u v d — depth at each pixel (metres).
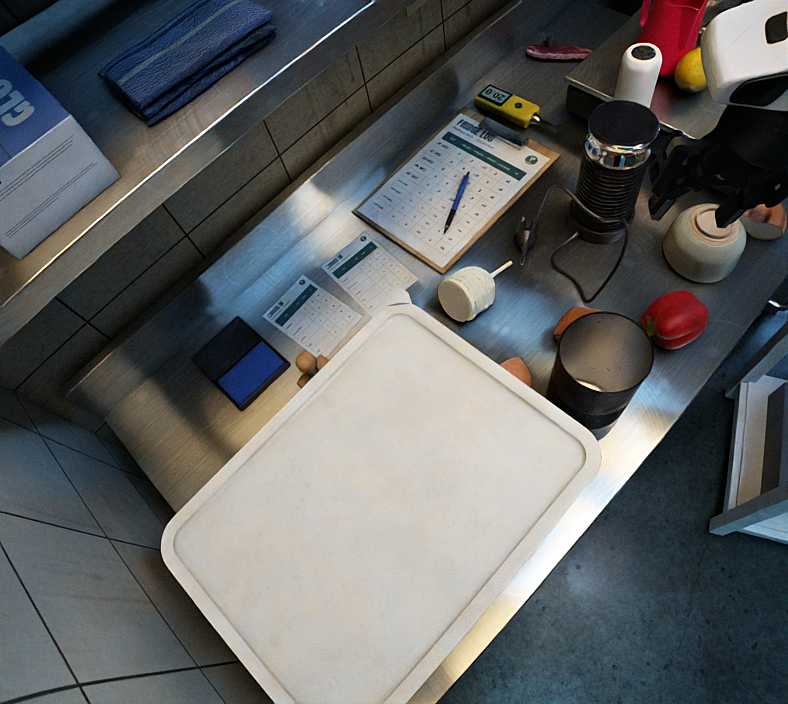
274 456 0.625
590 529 1.503
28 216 0.422
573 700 1.343
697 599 1.383
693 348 0.792
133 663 0.493
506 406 0.601
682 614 1.376
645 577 1.429
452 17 0.969
